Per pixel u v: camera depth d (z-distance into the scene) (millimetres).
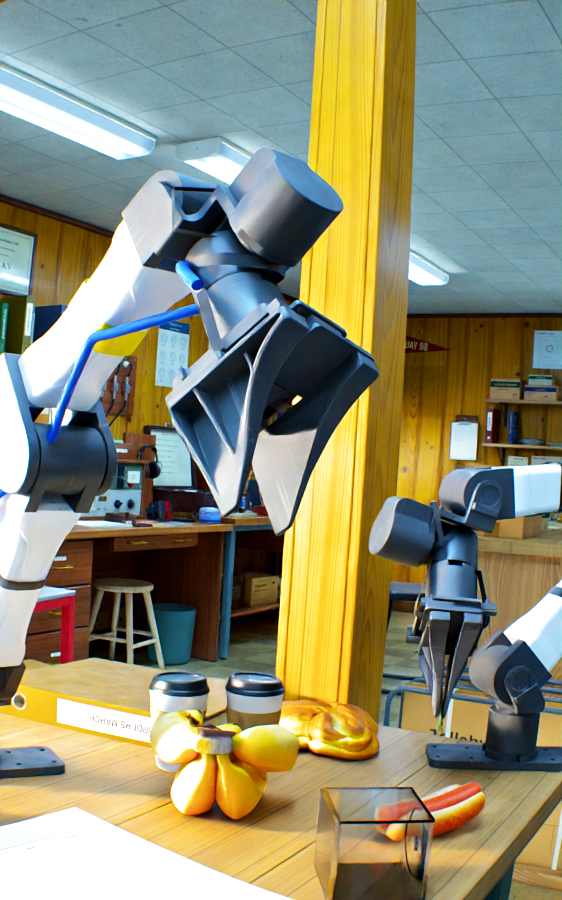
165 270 665
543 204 3753
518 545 2608
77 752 989
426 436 6796
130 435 4822
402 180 1317
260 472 588
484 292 5810
